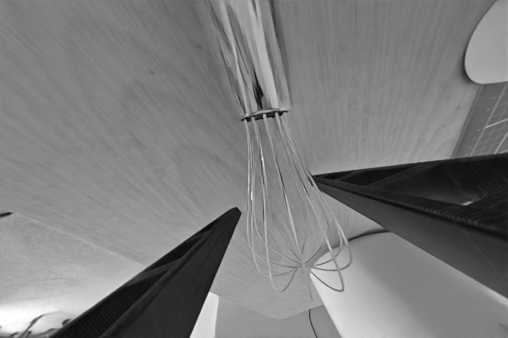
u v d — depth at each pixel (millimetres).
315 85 61
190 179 73
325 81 61
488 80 70
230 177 78
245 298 187
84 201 68
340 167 92
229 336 831
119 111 52
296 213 109
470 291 97
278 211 103
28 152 53
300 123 69
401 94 72
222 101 57
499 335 77
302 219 115
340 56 57
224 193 83
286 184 90
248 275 150
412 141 93
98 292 1514
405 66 65
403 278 108
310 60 56
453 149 106
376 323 98
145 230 86
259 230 111
